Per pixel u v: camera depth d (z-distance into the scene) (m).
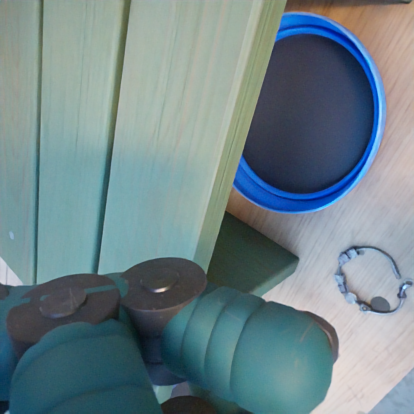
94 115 0.228
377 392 0.393
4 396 0.061
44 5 0.235
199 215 0.190
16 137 0.302
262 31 0.153
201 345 0.057
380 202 0.347
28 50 0.260
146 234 0.221
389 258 0.351
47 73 0.251
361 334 0.390
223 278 0.354
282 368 0.051
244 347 0.054
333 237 0.385
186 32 0.169
